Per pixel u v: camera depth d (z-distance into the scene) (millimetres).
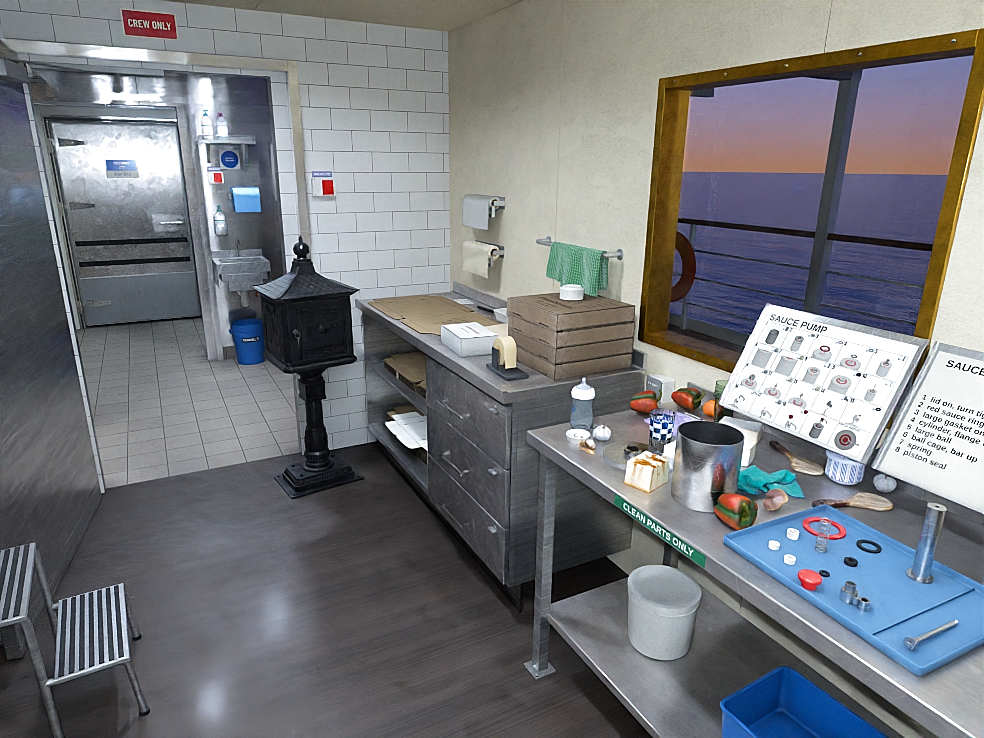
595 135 2500
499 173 3197
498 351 2320
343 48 3268
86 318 6521
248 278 5169
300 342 3044
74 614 2083
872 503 1525
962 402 1395
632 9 2233
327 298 3075
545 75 2741
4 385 2247
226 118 5118
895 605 1179
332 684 2111
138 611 2445
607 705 2039
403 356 3698
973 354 1410
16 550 2022
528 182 2972
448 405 2620
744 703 1650
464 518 2629
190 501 3238
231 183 5262
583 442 1859
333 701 2045
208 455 3749
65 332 2912
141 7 2842
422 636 2329
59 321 2847
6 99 2480
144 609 2456
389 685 2109
